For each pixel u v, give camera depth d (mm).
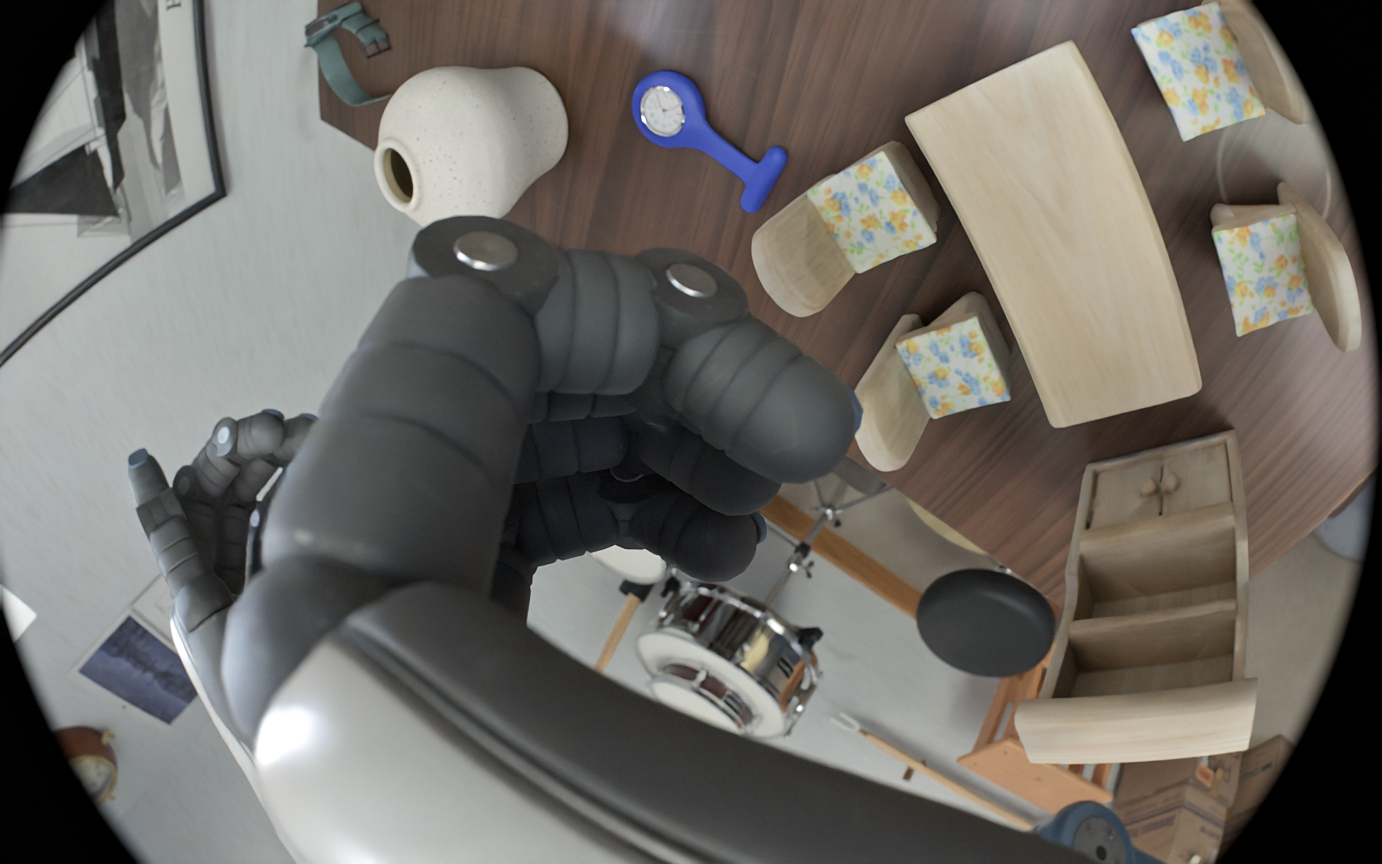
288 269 757
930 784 1349
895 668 1554
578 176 370
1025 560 337
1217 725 130
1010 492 320
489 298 69
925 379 269
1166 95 140
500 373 64
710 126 301
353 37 406
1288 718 1010
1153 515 221
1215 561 189
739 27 258
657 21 278
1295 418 184
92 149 369
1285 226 130
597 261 84
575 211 388
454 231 77
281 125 605
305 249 766
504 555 134
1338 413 164
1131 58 165
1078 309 189
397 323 62
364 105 448
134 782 797
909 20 214
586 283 80
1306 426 181
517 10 315
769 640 1086
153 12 341
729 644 1066
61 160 337
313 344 886
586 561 1578
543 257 80
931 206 250
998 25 193
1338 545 580
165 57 392
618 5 282
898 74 232
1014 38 192
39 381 428
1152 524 209
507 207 326
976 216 195
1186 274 199
